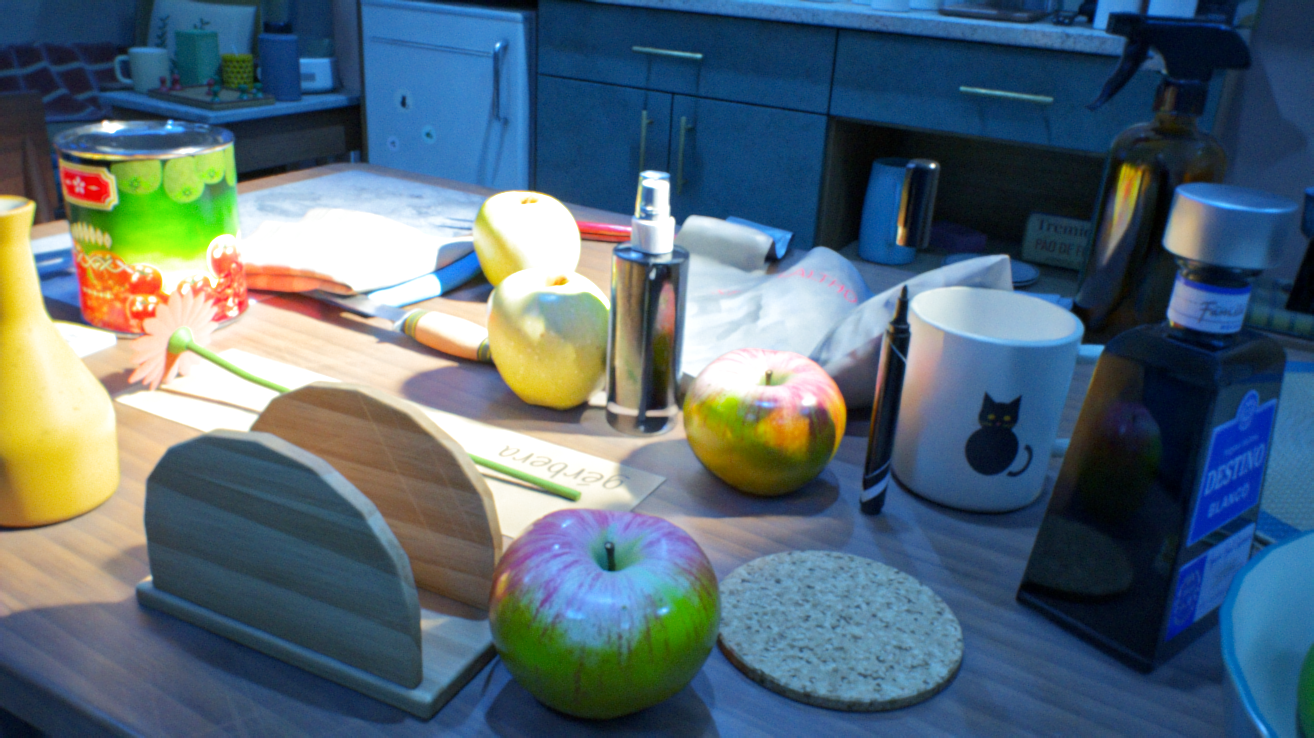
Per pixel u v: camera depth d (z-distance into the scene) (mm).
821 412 510
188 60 2485
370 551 363
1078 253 2104
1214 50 686
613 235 932
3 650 398
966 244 2191
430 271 780
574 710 364
